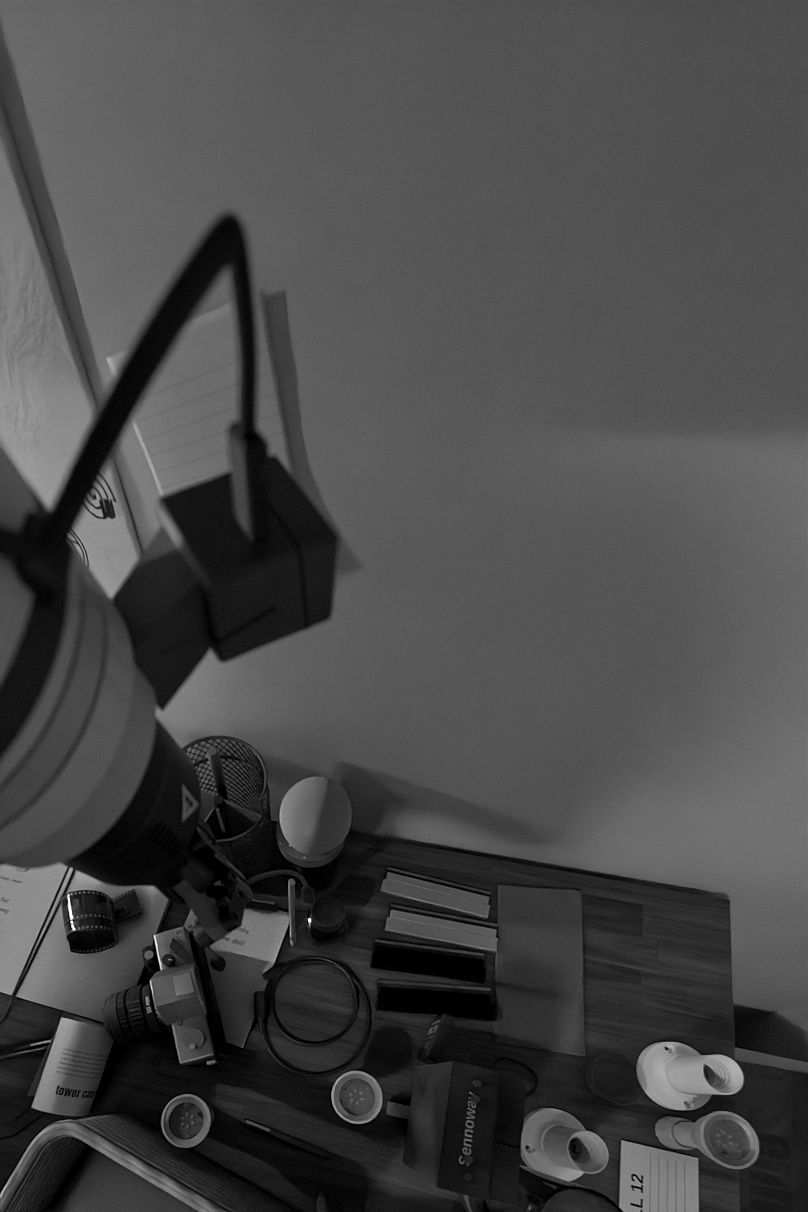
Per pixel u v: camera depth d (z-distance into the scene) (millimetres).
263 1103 468
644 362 188
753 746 338
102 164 173
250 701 406
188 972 402
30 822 121
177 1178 345
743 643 276
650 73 138
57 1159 394
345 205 170
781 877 468
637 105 143
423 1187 439
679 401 195
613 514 234
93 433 78
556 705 343
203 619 127
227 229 75
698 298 171
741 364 183
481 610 292
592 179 155
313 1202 441
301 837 394
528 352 192
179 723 454
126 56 153
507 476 230
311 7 140
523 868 522
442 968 489
